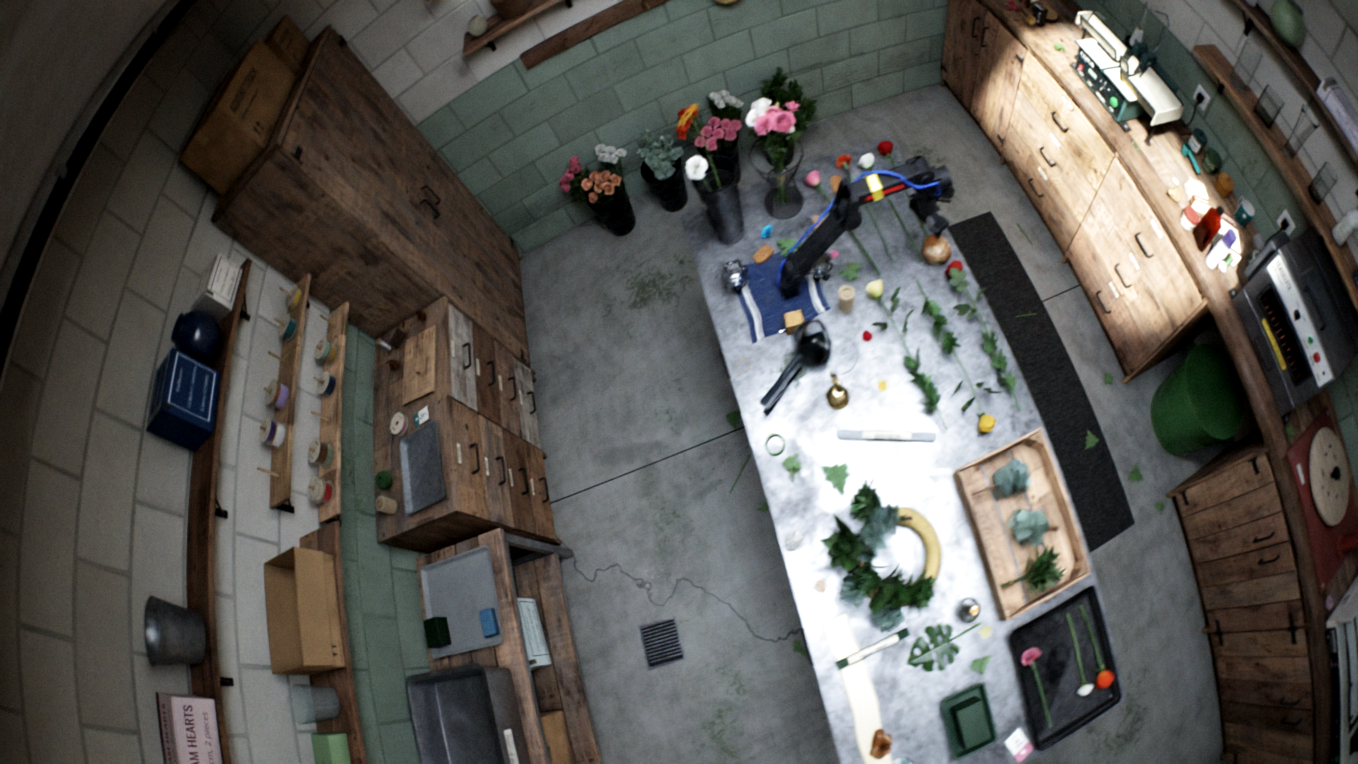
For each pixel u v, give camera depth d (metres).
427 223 2.144
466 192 2.643
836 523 1.367
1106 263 1.892
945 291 1.543
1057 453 2.064
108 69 0.319
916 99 2.874
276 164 1.269
